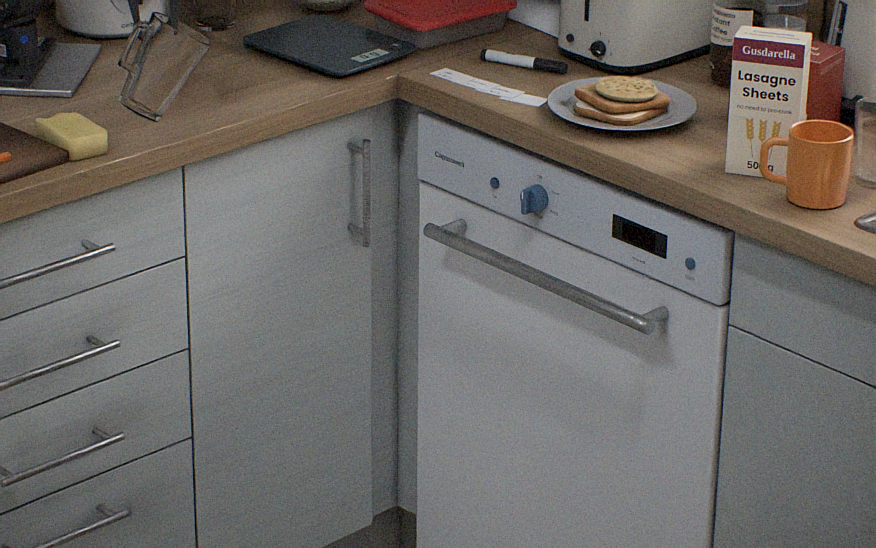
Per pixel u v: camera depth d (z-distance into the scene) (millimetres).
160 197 3318
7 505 3306
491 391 3597
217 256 3427
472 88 3481
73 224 3227
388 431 3832
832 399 3105
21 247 3179
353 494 3792
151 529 3510
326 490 3745
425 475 3776
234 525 3628
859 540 3141
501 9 3672
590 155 3279
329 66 3506
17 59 3496
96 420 3368
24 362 3245
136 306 3352
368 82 3499
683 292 3240
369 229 3560
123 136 3297
